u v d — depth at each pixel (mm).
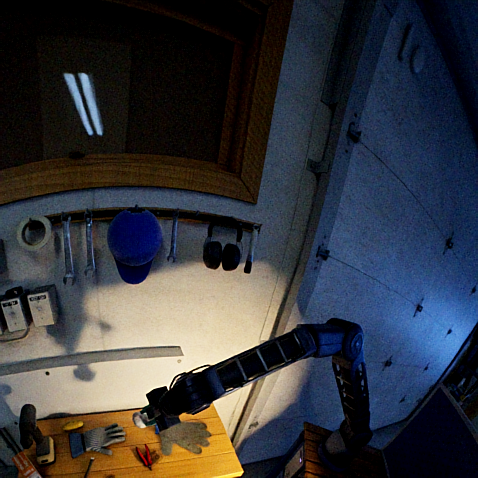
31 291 588
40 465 731
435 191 339
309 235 585
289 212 557
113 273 638
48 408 884
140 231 473
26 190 330
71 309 688
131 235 475
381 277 741
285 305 829
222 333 926
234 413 1358
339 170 372
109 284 663
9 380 722
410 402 2174
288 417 1479
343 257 661
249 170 422
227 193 484
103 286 662
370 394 1594
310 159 381
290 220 582
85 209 443
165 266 664
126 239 482
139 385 927
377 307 887
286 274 759
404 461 814
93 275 573
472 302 936
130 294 711
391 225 519
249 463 1876
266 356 482
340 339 492
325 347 491
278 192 496
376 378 1425
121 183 409
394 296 838
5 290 546
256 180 451
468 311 1028
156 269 665
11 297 512
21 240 411
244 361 484
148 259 572
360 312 900
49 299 556
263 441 1642
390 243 591
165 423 566
